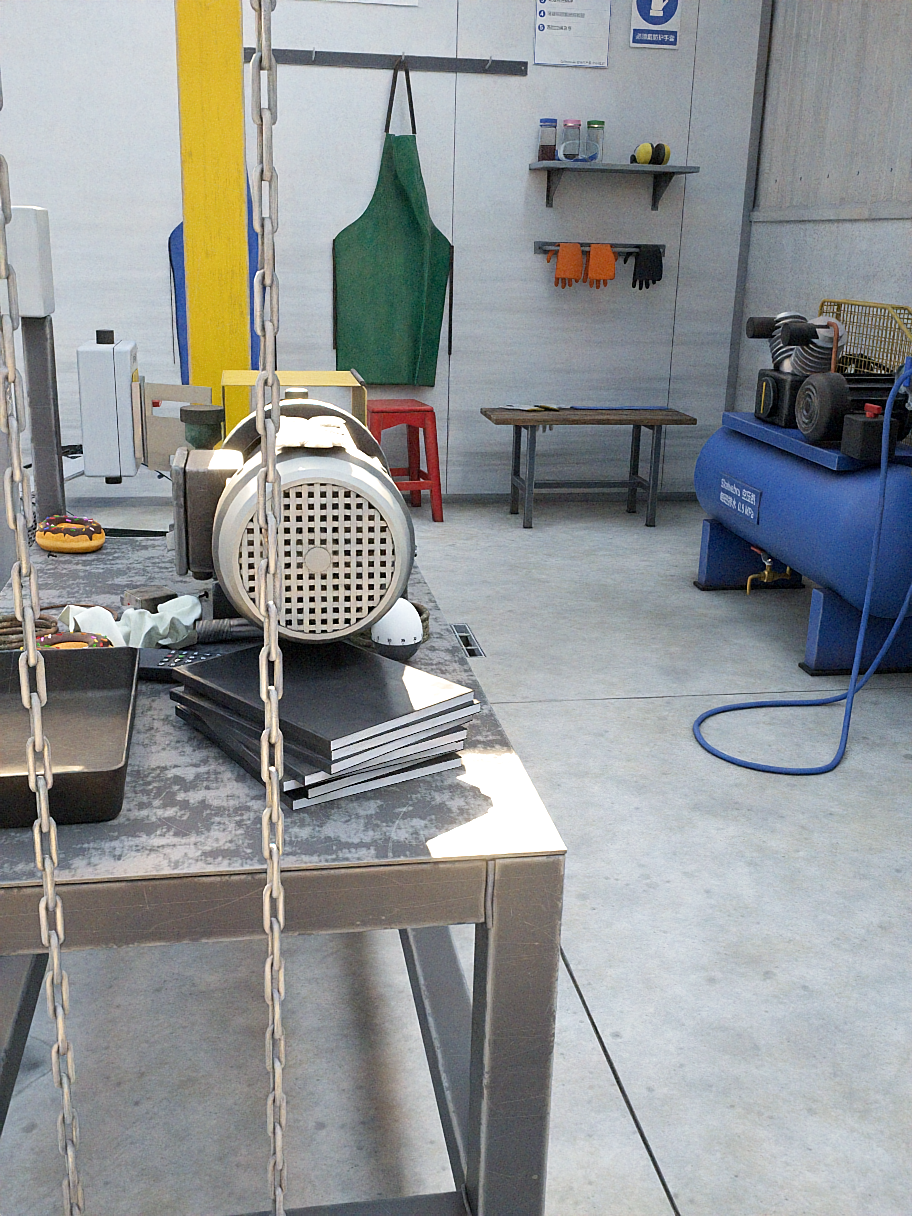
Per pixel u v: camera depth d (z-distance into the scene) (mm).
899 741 2746
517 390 5003
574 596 3803
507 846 939
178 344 4722
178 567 1193
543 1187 1033
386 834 953
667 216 4890
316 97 4542
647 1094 1586
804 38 4463
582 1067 1635
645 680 3088
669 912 2019
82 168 4484
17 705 1183
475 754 1105
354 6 4471
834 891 2099
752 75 4778
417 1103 1559
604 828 2303
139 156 4504
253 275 4570
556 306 4925
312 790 990
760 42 4744
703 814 2370
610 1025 1724
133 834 942
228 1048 1654
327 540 1053
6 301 1698
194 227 1873
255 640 1399
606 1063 1644
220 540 1062
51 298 1778
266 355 636
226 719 1061
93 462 1774
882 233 3938
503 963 958
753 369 4968
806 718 2866
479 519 4814
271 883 737
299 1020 1717
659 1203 1407
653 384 5091
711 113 4796
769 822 2344
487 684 3032
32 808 939
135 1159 1453
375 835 951
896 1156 1489
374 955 1877
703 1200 1413
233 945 1894
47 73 4372
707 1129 1526
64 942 892
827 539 3019
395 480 5033
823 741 2735
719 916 2011
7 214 598
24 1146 1469
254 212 614
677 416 4694
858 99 4099
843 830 2320
